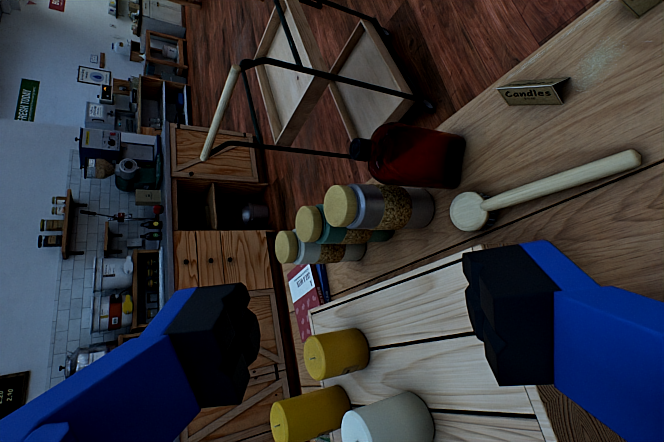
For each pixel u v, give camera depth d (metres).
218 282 2.617
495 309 0.052
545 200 0.470
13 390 2.262
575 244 0.438
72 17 6.814
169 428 0.061
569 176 0.423
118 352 0.058
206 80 5.590
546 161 0.471
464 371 0.399
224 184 3.077
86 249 2.807
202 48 5.956
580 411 0.347
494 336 0.057
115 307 2.483
